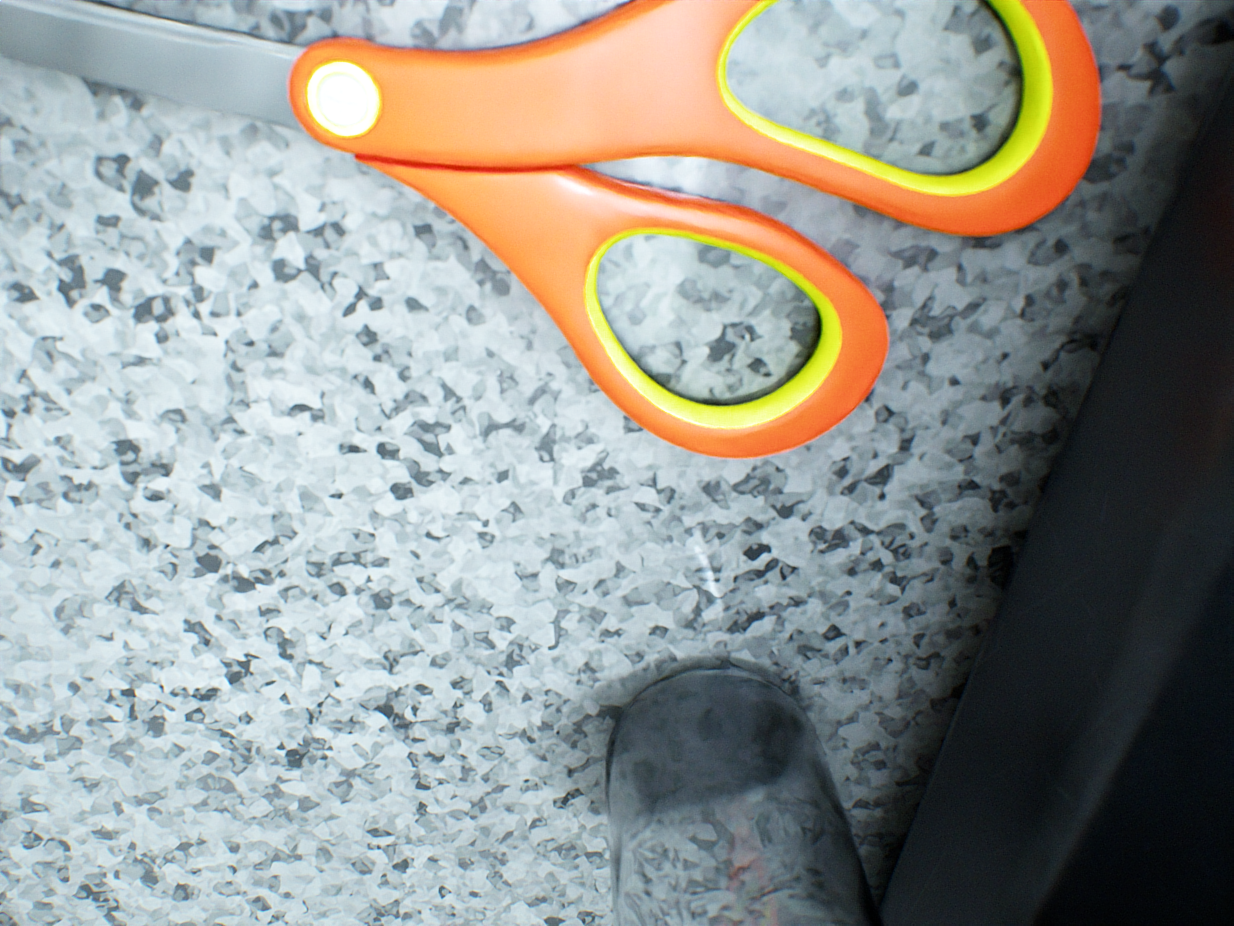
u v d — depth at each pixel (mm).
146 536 167
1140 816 144
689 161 141
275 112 132
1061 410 160
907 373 157
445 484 164
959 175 140
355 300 149
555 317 144
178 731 186
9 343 152
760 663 182
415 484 164
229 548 169
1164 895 151
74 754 188
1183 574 128
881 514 168
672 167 142
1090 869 149
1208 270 128
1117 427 141
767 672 183
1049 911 153
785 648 181
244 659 179
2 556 168
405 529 168
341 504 165
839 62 136
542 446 161
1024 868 154
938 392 158
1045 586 154
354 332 152
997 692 164
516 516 167
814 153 134
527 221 137
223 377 155
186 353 153
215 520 166
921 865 184
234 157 140
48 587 171
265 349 153
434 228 145
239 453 161
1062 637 148
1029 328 154
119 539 167
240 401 157
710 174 142
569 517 168
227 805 195
